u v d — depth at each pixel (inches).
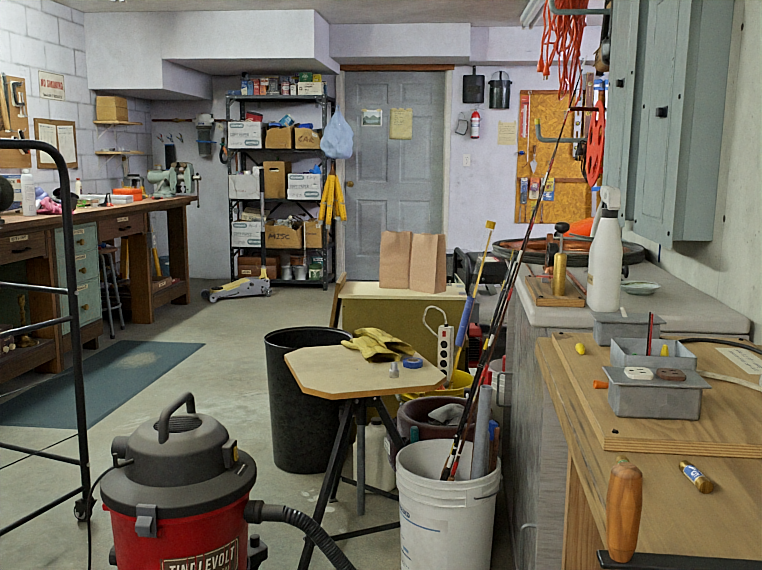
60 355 159.91
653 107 72.50
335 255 275.52
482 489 77.14
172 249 230.15
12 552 87.72
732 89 61.72
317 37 221.93
